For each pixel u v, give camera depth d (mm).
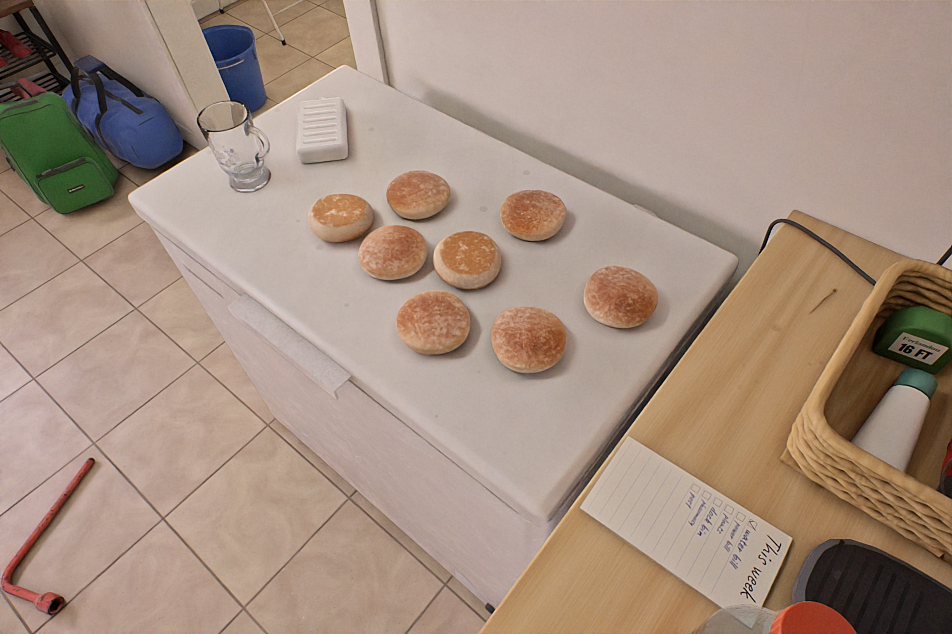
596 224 1000
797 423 673
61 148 2156
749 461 699
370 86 1252
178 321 1981
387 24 1275
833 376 649
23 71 2670
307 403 1249
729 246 1065
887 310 797
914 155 785
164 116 2316
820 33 765
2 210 2316
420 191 1007
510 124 1225
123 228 2242
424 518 1223
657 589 622
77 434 1752
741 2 800
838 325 806
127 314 2004
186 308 2012
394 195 1011
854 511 663
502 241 984
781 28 790
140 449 1718
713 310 999
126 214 2286
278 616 1451
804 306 826
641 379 826
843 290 840
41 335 1965
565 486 745
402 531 1558
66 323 1990
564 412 798
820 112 824
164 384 1841
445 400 814
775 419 729
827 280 851
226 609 1464
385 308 910
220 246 996
